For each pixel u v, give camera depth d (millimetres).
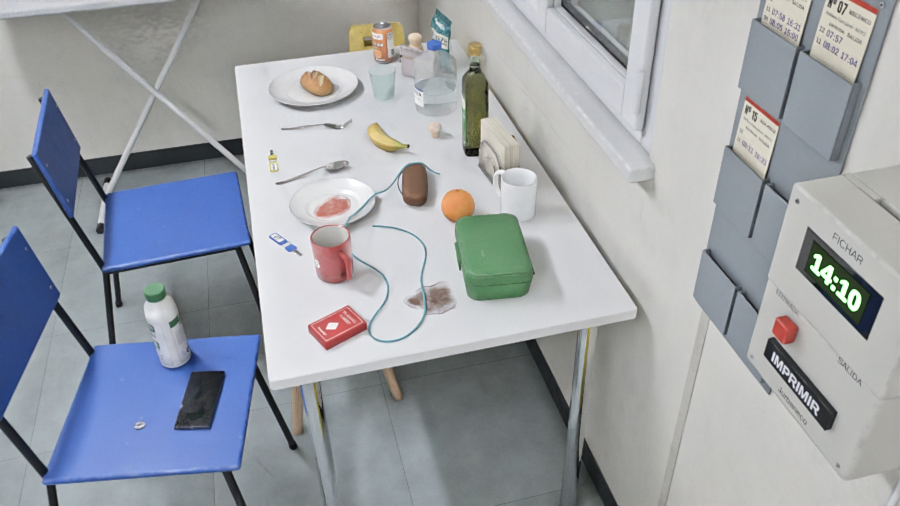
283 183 1967
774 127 1090
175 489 2139
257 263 1720
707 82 1247
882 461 847
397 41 3100
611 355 1850
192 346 1922
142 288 2808
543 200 1888
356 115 2243
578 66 1701
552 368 2329
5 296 1610
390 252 1741
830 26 949
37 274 1739
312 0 3212
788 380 908
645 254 1576
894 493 963
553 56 1857
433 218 1839
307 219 1818
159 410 1764
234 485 1696
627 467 1873
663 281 1518
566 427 2278
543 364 2399
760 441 1276
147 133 3366
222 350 1909
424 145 2103
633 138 1550
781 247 891
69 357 2543
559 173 1983
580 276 1663
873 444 822
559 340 2217
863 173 861
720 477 1429
